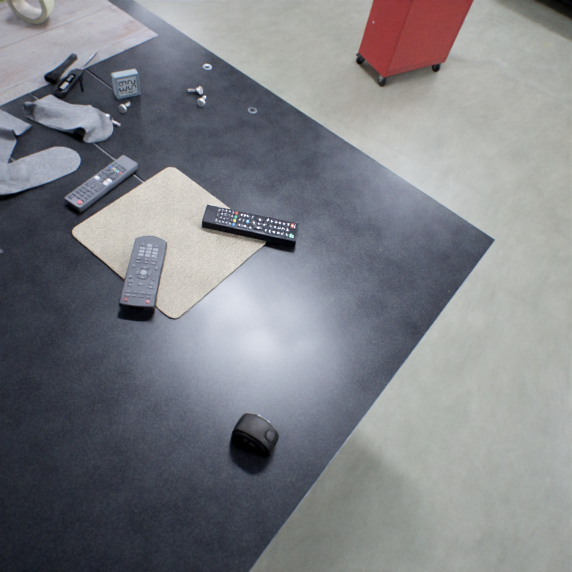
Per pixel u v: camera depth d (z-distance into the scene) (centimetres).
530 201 263.7
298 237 105.2
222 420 81.4
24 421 76.3
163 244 95.0
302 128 124.7
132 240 97.4
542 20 381.6
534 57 348.4
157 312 90.2
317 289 98.7
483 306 219.9
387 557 158.1
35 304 87.1
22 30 127.5
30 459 73.6
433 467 176.5
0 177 99.3
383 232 110.0
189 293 92.9
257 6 325.3
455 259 109.1
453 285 105.0
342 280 100.9
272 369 87.7
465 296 221.3
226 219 101.7
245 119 123.1
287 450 80.4
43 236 95.0
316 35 317.9
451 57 330.2
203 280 95.0
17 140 107.1
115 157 109.1
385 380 90.2
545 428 192.1
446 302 102.2
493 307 220.5
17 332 83.8
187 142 115.3
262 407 83.7
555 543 169.0
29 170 102.8
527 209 259.8
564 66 348.4
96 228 97.5
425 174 261.7
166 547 70.3
